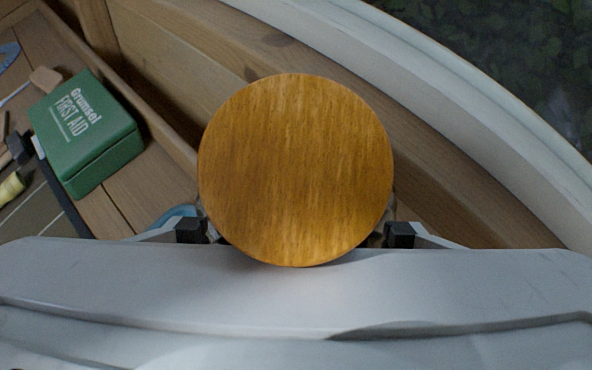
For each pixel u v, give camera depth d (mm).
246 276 81
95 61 676
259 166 83
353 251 95
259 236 82
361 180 82
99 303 68
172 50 578
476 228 225
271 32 308
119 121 565
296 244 82
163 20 370
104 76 677
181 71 608
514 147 204
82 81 623
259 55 290
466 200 227
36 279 74
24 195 582
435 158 242
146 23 584
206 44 337
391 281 80
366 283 79
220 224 82
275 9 288
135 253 90
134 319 65
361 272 84
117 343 60
